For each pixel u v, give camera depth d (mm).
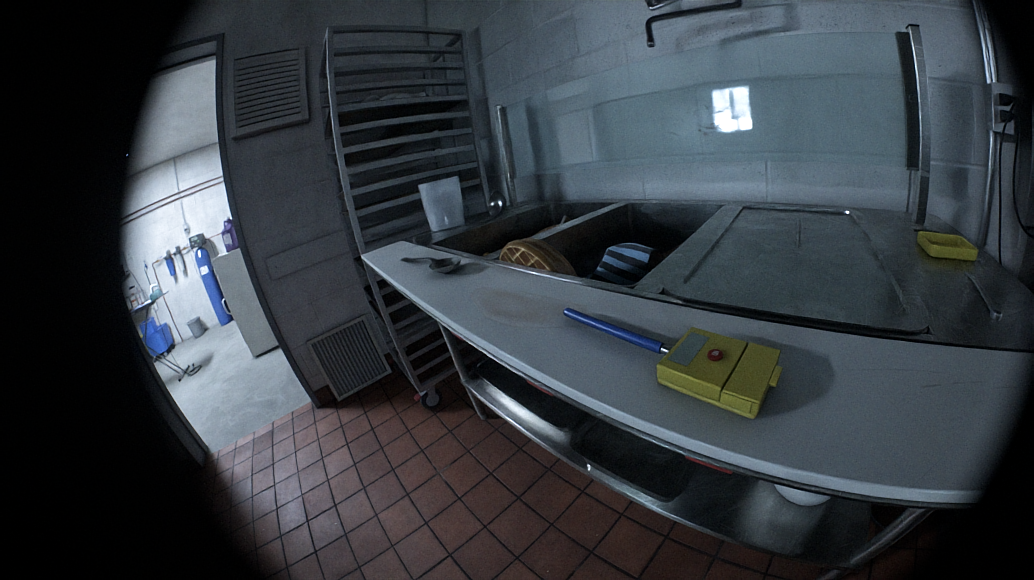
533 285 422
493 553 585
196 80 870
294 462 757
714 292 319
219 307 2108
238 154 787
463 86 1410
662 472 556
